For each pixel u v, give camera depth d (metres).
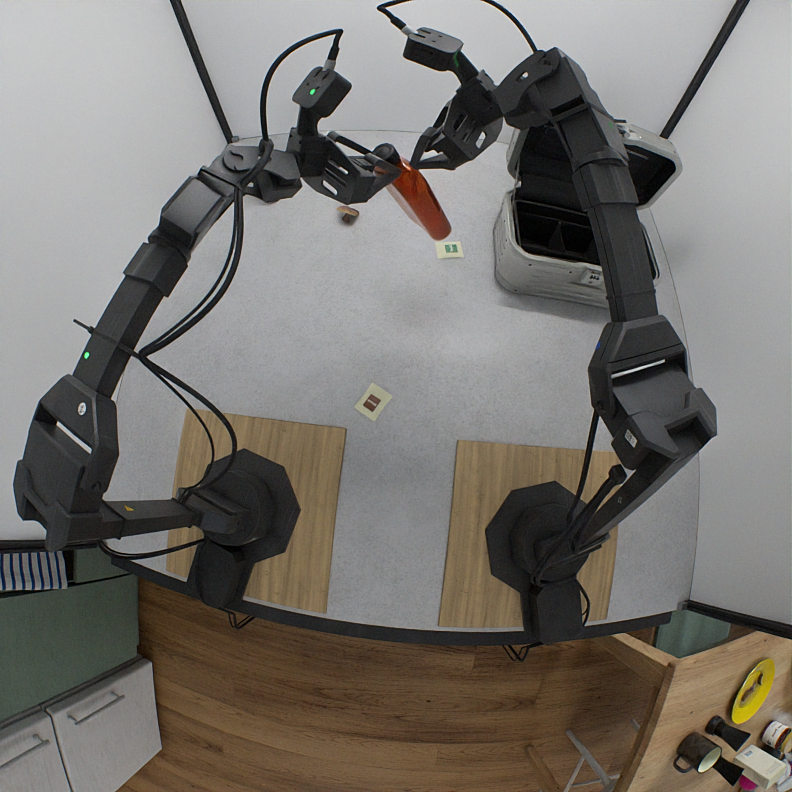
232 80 0.666
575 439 0.643
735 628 1.060
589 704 1.031
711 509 0.555
